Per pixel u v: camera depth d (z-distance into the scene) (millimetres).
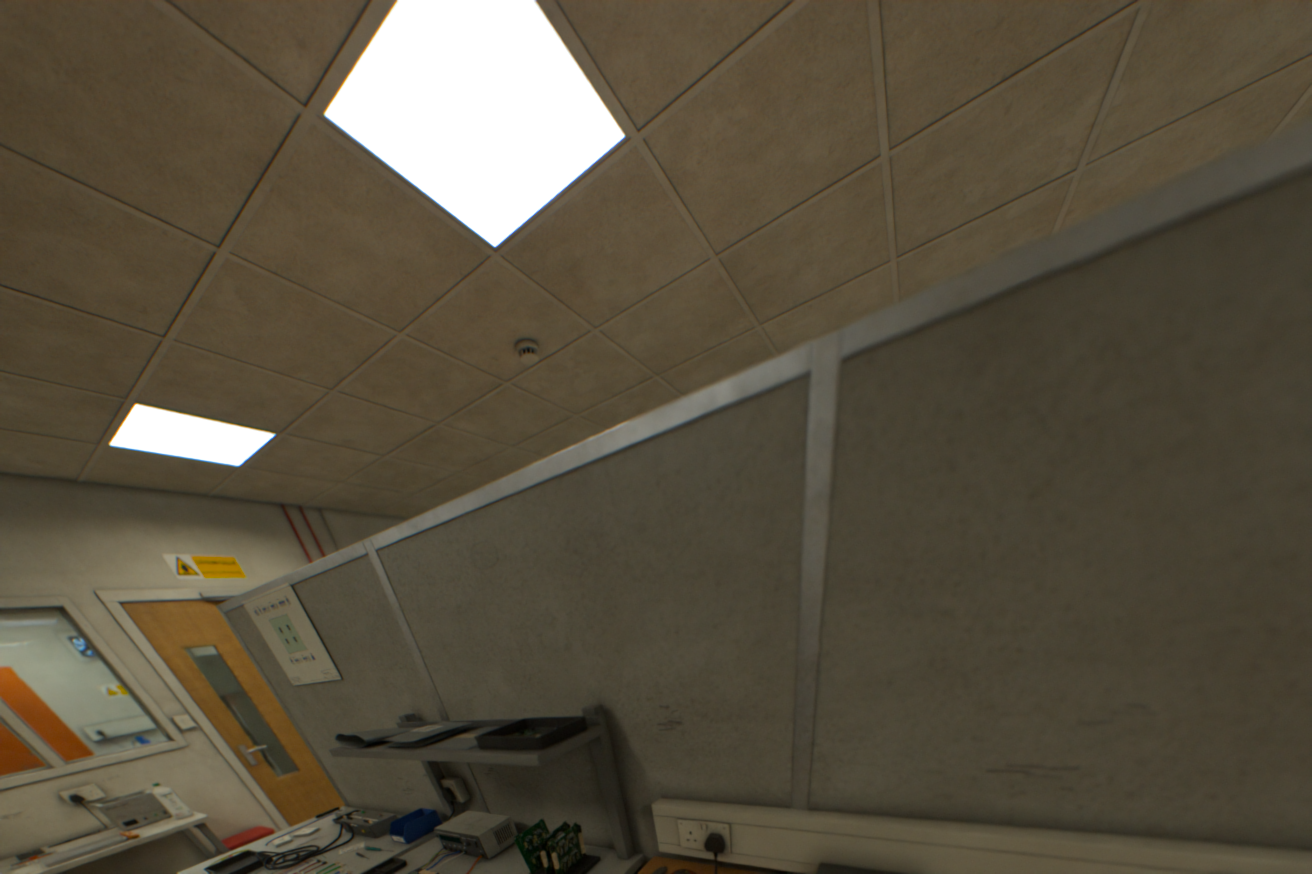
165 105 898
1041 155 1334
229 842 2958
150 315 1384
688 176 1221
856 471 580
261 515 2971
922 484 557
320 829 1820
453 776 1491
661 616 820
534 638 992
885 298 1891
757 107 1078
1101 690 588
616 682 954
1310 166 350
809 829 876
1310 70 1210
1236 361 412
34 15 756
